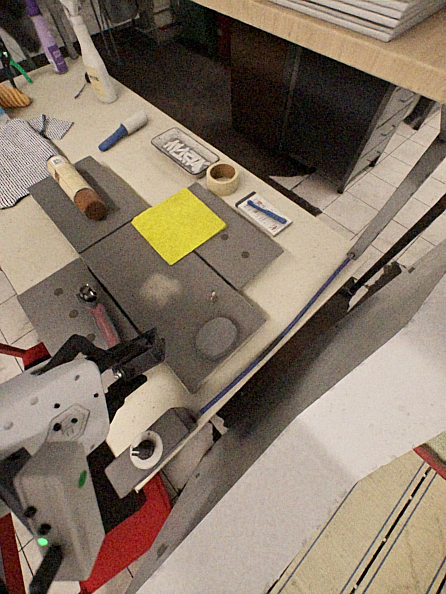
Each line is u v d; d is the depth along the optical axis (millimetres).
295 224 705
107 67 2954
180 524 386
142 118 896
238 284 569
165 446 365
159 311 545
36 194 712
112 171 821
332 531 342
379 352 276
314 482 306
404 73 195
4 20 115
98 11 3696
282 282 625
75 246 628
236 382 497
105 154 859
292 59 1606
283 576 324
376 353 277
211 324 493
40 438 195
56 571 137
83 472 149
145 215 655
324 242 676
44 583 127
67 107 992
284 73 1701
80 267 600
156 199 761
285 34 240
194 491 535
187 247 608
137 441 368
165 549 335
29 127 846
